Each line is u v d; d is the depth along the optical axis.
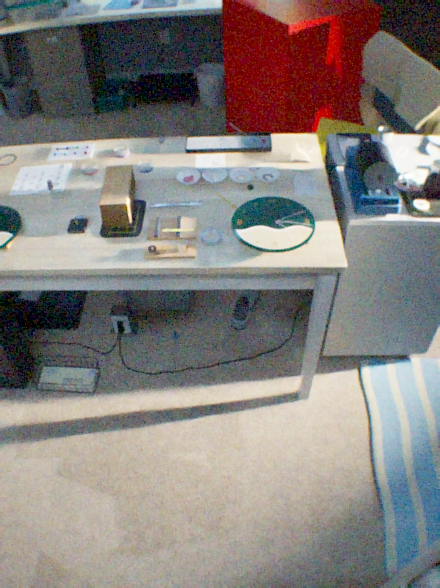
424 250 1.605
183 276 1.554
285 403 1.997
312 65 2.457
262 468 1.828
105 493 1.820
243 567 1.597
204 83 3.467
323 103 2.658
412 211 1.544
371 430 1.870
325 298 1.551
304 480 1.779
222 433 1.940
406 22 2.995
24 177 1.865
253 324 2.273
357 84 2.674
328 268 1.429
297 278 1.520
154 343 2.257
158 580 1.594
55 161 1.915
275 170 1.713
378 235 1.579
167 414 2.018
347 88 2.662
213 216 1.611
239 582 1.565
